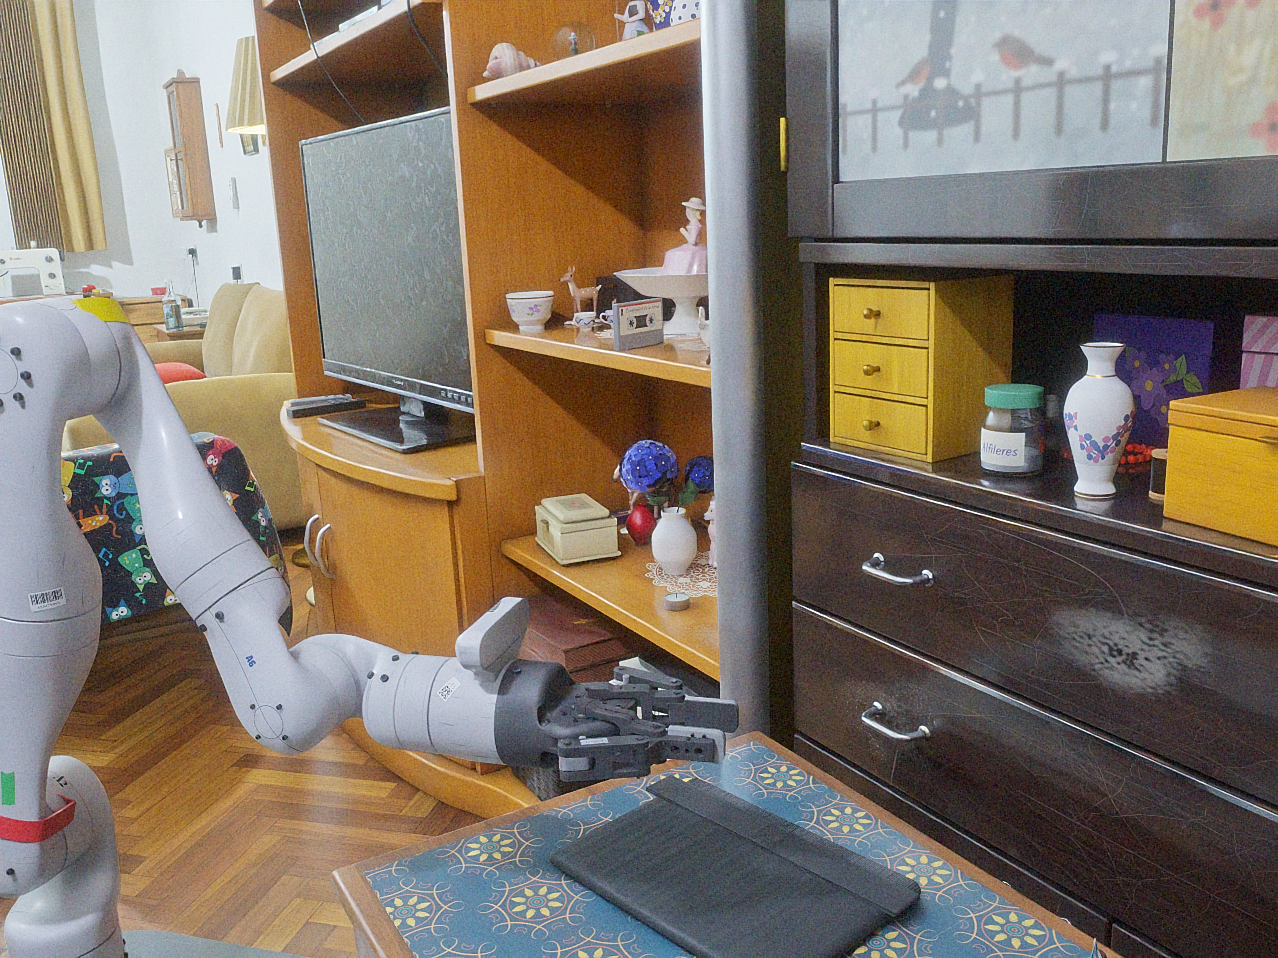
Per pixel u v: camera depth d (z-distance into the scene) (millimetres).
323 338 2706
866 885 836
